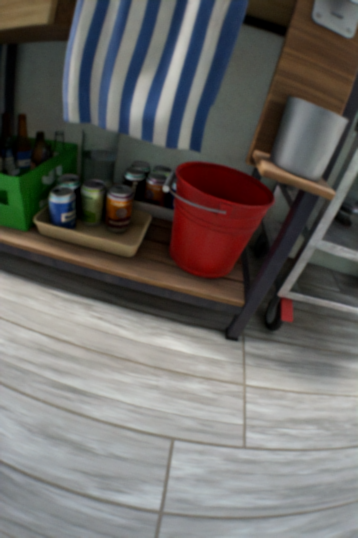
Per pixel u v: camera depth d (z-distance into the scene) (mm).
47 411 424
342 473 399
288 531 298
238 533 300
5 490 276
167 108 281
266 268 509
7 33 341
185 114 287
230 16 213
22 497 279
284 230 459
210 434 460
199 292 577
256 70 654
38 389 452
